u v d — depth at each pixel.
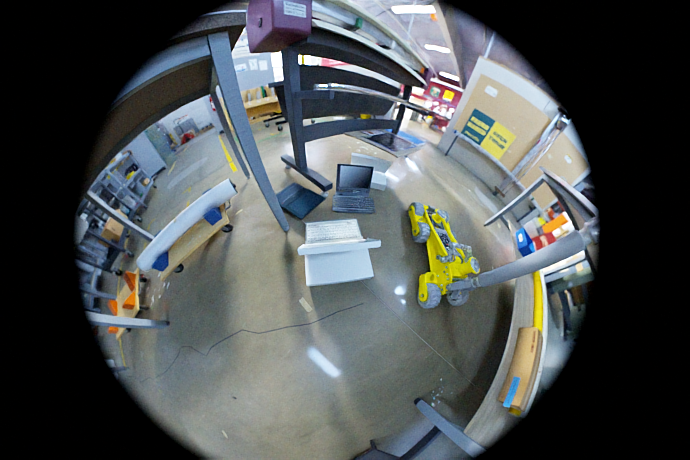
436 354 0.402
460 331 0.449
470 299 0.542
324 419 0.240
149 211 0.738
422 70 0.454
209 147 1.627
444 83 3.125
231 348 0.373
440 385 0.298
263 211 0.778
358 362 0.409
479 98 0.658
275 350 0.410
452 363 0.357
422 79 0.534
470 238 0.791
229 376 0.291
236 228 0.701
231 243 0.648
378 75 1.551
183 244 0.478
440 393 0.269
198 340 0.342
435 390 0.287
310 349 0.432
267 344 0.419
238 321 0.449
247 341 0.409
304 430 0.191
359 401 0.301
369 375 0.375
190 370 0.229
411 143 0.895
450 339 0.434
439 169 1.366
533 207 0.767
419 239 0.660
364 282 0.600
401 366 0.390
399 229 0.771
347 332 0.480
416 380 0.340
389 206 0.865
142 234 0.365
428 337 0.455
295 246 0.671
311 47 0.205
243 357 0.364
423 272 0.635
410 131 2.456
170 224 0.398
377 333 0.479
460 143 1.546
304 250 0.431
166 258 0.401
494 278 0.249
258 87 1.666
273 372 0.353
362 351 0.437
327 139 1.453
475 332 0.428
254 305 0.501
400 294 0.574
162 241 0.368
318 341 0.453
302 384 0.339
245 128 0.227
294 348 0.427
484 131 0.967
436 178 1.199
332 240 0.658
